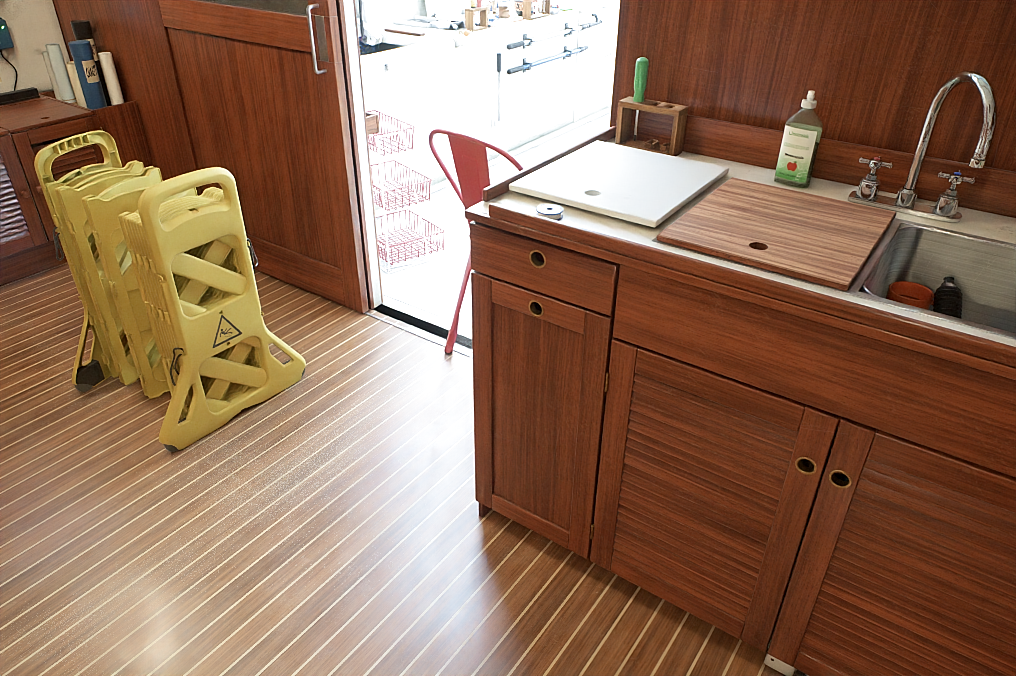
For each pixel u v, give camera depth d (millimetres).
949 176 1452
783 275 1267
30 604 1753
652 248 1295
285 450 2229
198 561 1866
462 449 2239
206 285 2146
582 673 1612
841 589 1397
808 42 1621
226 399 2358
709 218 1442
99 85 3184
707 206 1495
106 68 3192
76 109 3165
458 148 2173
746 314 1255
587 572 1846
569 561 1875
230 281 2177
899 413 1173
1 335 2772
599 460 1632
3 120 3016
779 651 1549
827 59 1614
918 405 1150
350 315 2918
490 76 4274
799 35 1626
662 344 1383
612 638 1686
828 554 1369
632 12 1820
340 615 1733
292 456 2207
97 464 2170
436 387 2510
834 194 1601
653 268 1306
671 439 1477
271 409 2400
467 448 2244
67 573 1831
